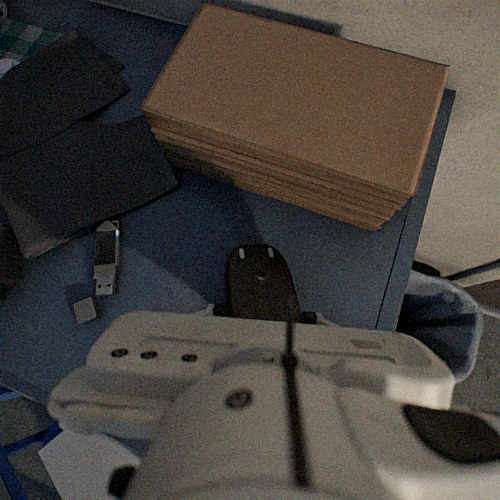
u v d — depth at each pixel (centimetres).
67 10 41.0
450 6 27.5
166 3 38.0
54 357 28.2
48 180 31.9
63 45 36.8
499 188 46.0
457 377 68.7
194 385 10.5
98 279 29.2
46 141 33.2
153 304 29.1
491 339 110.2
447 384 13.7
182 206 31.9
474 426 9.7
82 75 37.0
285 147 23.3
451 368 72.0
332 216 30.2
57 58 36.8
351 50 25.7
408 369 14.0
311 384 9.8
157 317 19.8
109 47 38.7
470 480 7.9
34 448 107.0
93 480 81.5
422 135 23.0
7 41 39.7
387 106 23.9
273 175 27.0
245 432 7.4
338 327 20.3
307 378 10.0
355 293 28.6
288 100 24.5
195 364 14.7
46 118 34.2
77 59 37.3
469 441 9.1
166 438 8.6
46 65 36.5
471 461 8.3
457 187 49.3
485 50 29.7
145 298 29.3
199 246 30.6
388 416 9.4
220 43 26.6
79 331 28.7
